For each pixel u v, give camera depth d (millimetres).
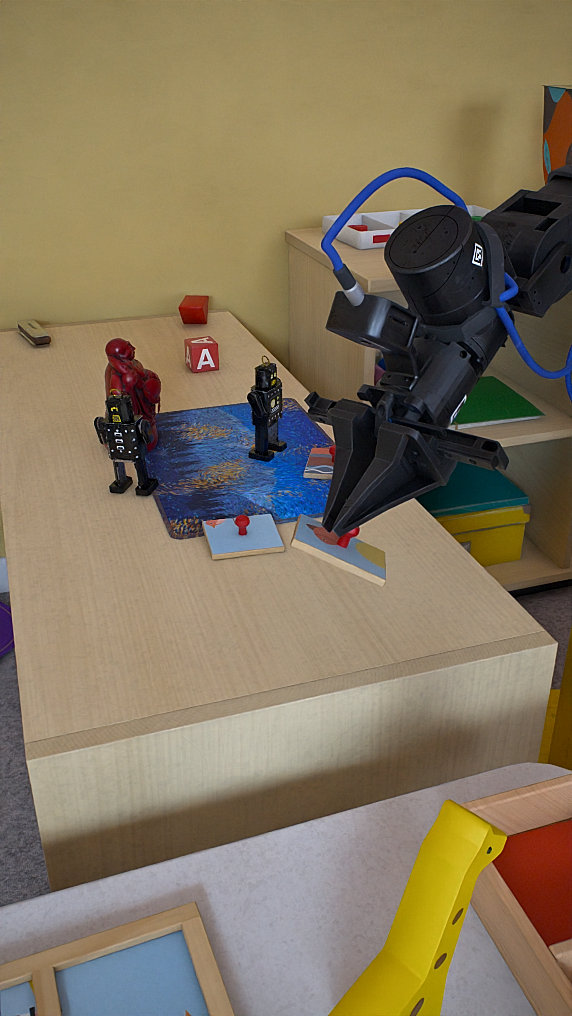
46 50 1337
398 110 1545
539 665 712
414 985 402
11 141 1376
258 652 697
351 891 542
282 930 519
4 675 1482
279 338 1664
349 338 598
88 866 653
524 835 572
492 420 1527
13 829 1195
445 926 400
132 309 1552
